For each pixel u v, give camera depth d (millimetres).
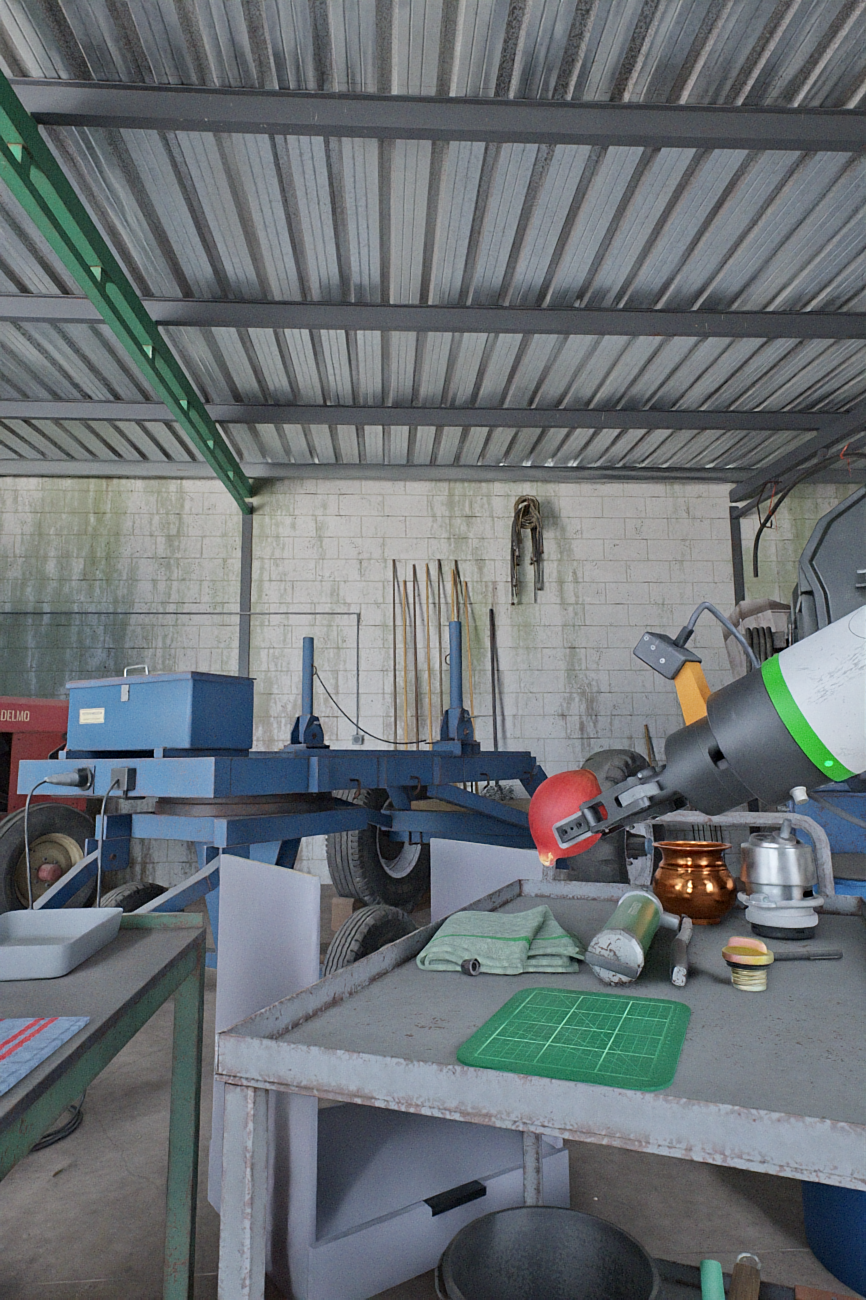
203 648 7022
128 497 7172
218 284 4143
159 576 7087
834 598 3097
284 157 3239
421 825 4835
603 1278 1052
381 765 3151
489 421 5820
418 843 5335
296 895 1525
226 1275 634
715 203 3550
